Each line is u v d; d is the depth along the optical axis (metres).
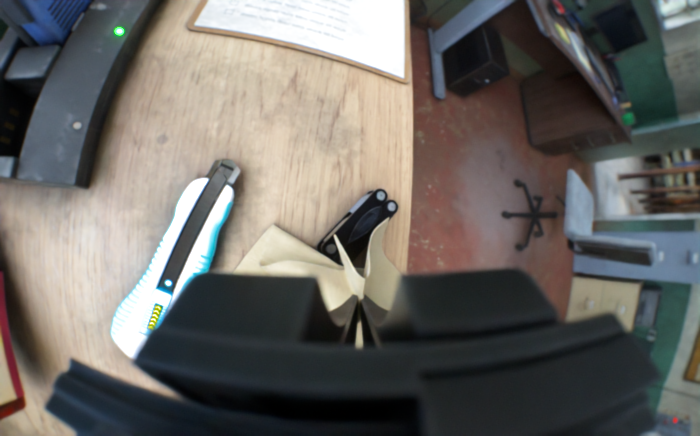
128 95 0.140
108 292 0.134
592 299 1.757
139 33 0.133
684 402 0.681
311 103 0.198
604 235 1.731
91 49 0.101
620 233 1.580
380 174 0.220
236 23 0.168
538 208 1.492
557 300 1.854
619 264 1.554
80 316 0.122
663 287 1.362
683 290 1.150
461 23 1.038
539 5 0.580
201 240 0.147
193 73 0.160
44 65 0.076
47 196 0.115
